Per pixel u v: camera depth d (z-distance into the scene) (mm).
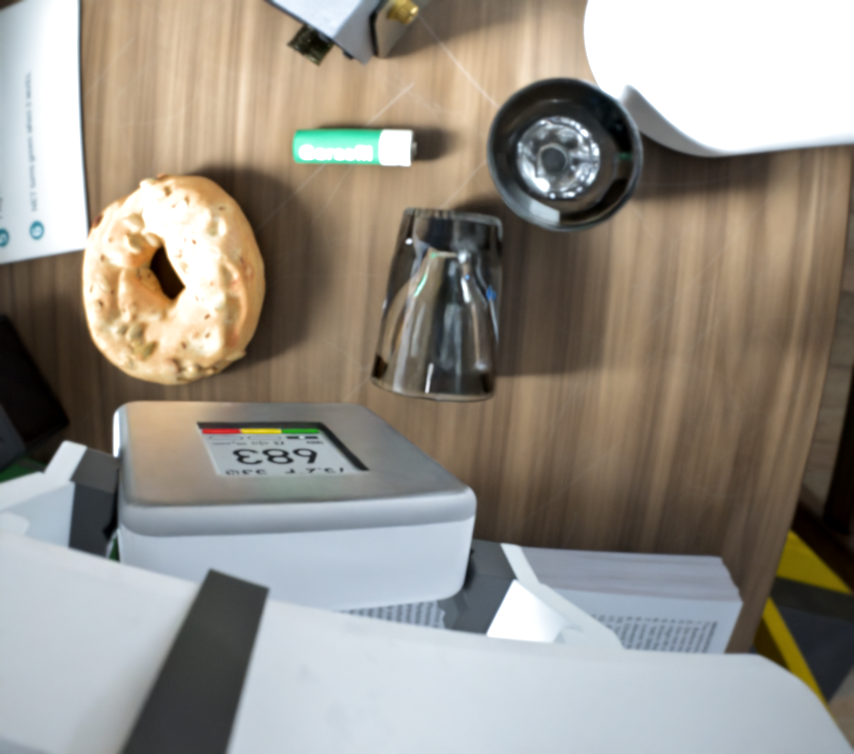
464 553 139
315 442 162
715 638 292
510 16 260
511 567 146
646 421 301
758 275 276
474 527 325
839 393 1007
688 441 301
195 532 114
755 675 112
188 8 273
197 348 288
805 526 500
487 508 321
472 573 142
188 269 279
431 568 135
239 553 118
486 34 264
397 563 131
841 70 92
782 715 101
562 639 123
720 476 303
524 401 305
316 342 309
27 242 311
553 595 139
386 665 90
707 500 307
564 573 305
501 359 301
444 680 91
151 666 74
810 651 793
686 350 290
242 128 287
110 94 288
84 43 282
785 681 112
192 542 114
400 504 130
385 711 81
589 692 97
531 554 318
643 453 305
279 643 87
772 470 299
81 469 123
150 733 55
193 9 273
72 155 296
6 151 299
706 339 287
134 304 289
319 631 92
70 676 67
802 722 100
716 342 287
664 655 113
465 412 310
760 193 267
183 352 287
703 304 283
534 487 316
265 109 283
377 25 230
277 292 305
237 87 282
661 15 146
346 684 84
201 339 286
